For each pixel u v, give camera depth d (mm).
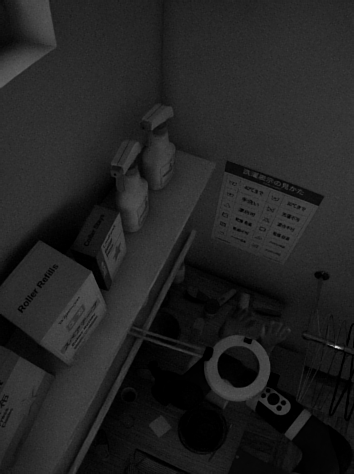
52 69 447
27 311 443
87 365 563
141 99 771
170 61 784
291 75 692
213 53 724
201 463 1052
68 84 497
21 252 539
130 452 1057
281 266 1274
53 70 450
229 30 666
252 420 1881
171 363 1265
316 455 667
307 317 1514
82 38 479
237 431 1127
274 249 1204
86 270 489
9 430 412
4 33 424
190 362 1256
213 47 712
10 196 466
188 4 651
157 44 730
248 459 1730
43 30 418
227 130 885
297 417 748
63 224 646
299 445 722
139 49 663
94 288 523
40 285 468
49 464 455
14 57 415
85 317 534
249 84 752
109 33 540
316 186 906
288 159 876
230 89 783
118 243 634
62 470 714
